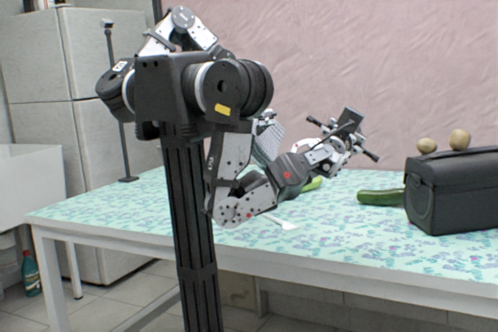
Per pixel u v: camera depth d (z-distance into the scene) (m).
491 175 1.077
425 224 1.119
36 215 1.567
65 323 1.679
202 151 0.989
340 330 2.186
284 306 2.340
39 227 1.579
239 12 1.897
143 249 1.348
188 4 2.013
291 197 0.947
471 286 0.900
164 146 0.972
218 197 0.862
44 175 2.454
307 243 1.141
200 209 0.927
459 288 0.912
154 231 1.317
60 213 1.565
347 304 2.087
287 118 1.892
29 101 2.738
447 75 1.564
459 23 1.514
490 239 1.072
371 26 1.656
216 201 0.862
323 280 1.072
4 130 2.901
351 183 1.613
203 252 1.010
